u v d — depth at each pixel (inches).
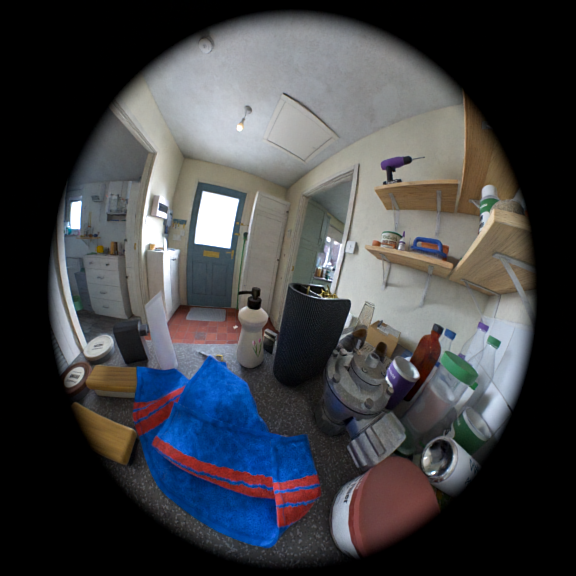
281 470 3.26
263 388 8.55
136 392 2.74
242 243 80.76
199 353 9.22
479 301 6.61
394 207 20.69
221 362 8.71
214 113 20.38
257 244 72.90
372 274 27.80
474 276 5.45
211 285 77.89
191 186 51.24
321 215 79.63
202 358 8.90
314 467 3.47
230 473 2.54
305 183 59.56
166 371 5.57
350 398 4.47
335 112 19.84
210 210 63.56
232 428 4.48
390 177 16.47
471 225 7.02
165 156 26.05
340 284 37.35
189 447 2.60
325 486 2.76
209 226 66.59
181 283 65.94
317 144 35.68
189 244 62.51
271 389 8.66
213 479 1.98
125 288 31.39
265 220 70.50
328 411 6.16
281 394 8.45
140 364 4.86
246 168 60.72
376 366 5.16
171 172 36.01
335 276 38.68
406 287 19.98
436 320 13.79
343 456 4.32
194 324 58.12
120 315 29.44
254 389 8.22
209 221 65.57
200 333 54.16
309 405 7.93
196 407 4.43
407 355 15.46
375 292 26.84
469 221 7.23
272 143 38.79
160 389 4.42
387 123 15.92
